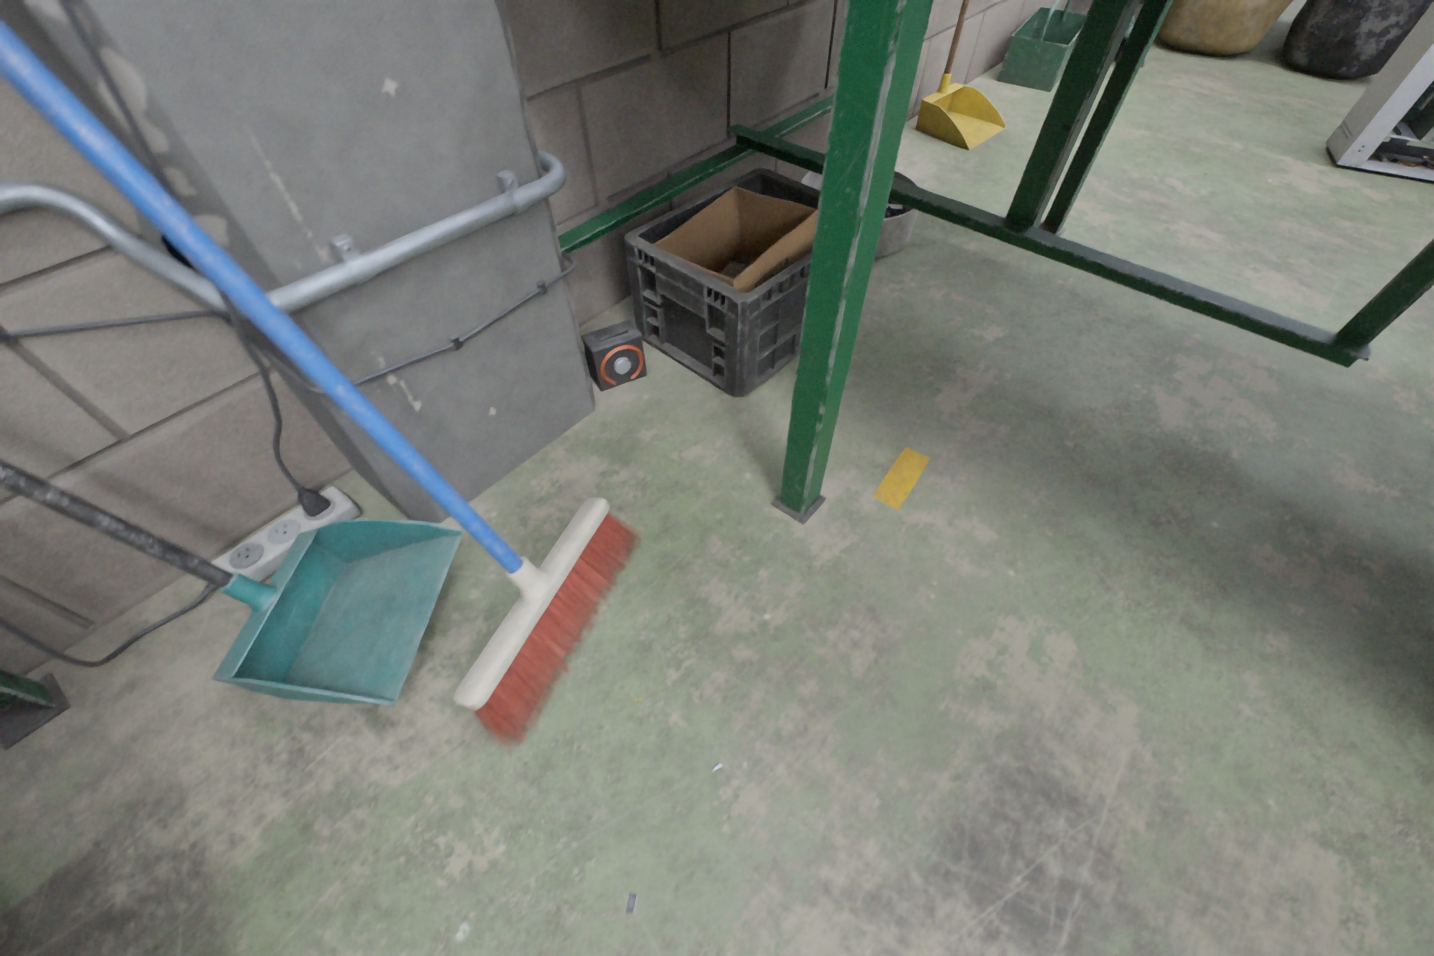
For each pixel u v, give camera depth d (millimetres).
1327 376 1203
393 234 650
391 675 711
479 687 665
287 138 534
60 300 619
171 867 646
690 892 644
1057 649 827
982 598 873
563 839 671
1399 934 637
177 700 755
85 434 693
